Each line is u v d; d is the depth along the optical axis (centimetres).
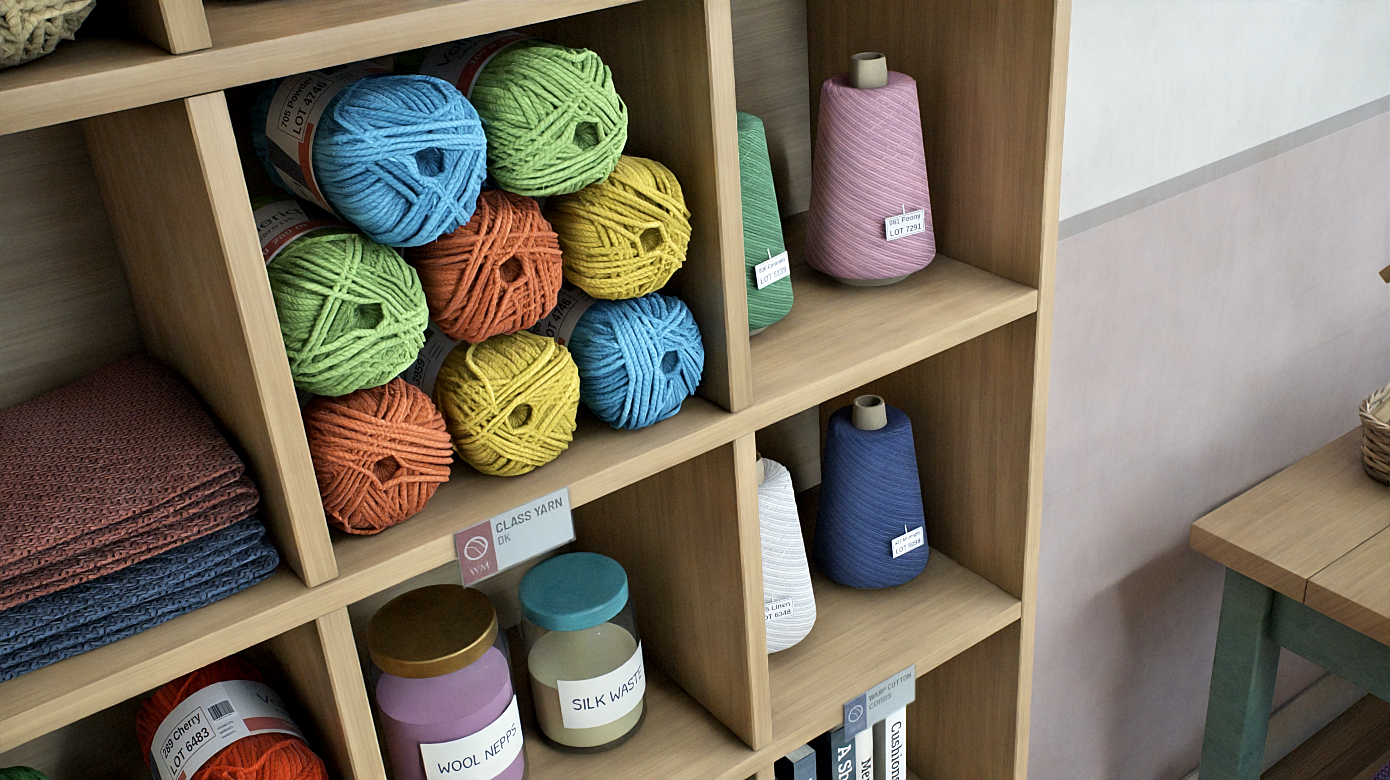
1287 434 192.6
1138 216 153.5
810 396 91.0
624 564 109.2
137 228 78.8
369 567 74.9
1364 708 239.2
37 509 70.0
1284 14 156.6
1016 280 103.3
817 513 118.6
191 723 82.3
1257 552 154.4
